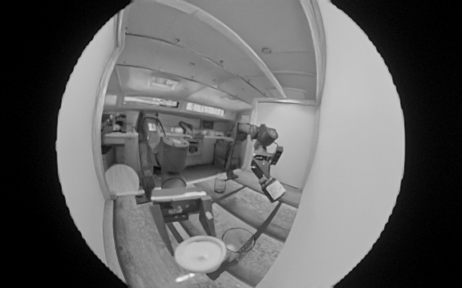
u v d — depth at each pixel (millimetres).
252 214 471
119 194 316
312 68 635
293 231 270
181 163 210
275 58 737
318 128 657
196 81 1504
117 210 220
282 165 906
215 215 436
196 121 3371
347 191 66
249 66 1022
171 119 2727
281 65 822
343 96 114
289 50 548
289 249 163
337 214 65
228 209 496
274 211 496
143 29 267
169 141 198
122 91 1325
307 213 227
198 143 3085
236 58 894
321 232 79
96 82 113
